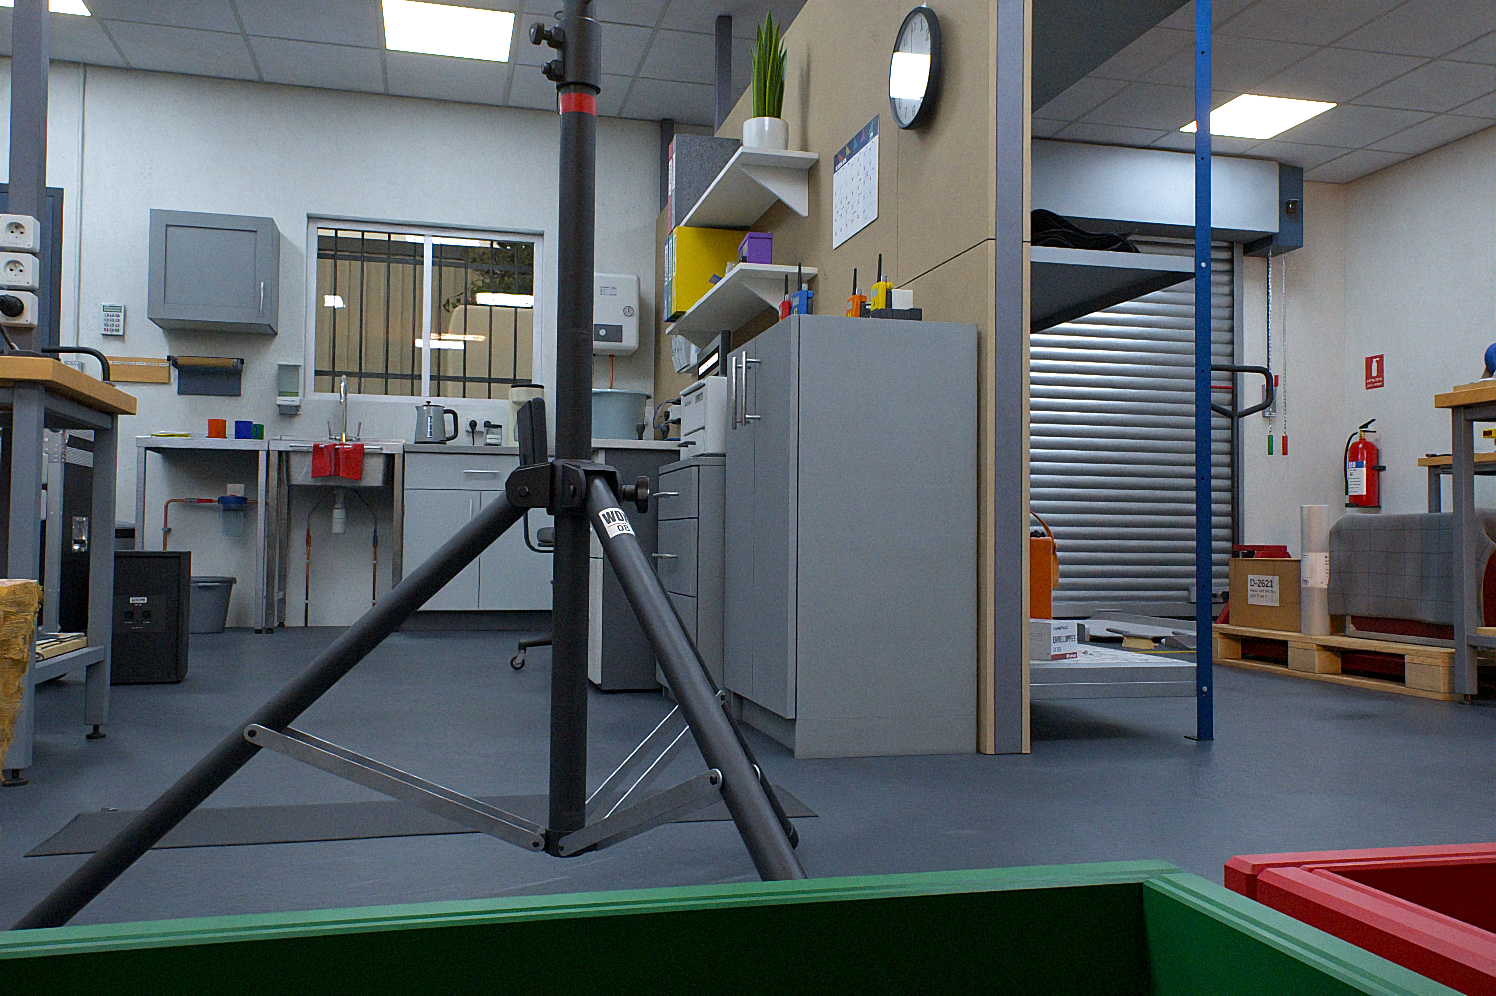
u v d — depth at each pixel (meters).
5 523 2.795
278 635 5.645
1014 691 2.637
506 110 6.592
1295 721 3.189
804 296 2.890
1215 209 7.222
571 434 1.288
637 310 6.457
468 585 5.987
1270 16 5.396
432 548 5.952
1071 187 6.998
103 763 2.438
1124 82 6.164
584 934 0.246
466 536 1.279
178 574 3.783
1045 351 7.257
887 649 2.595
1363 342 7.677
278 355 6.266
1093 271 3.045
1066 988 0.271
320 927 0.236
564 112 1.305
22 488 2.230
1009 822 1.986
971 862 1.734
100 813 1.977
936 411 2.642
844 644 2.572
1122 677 2.814
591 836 1.201
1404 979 0.215
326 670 1.263
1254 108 6.521
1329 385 7.793
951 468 2.645
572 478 1.252
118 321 6.064
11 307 2.724
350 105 6.397
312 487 6.110
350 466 5.777
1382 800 2.205
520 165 6.599
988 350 2.651
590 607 3.725
